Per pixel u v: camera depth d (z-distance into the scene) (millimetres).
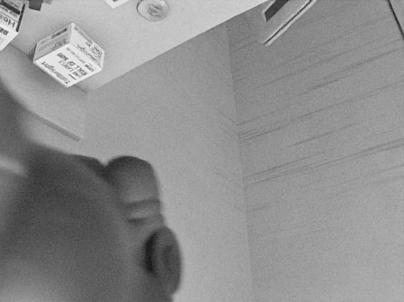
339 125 1183
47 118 682
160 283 67
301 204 1161
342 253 1042
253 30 1122
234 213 1190
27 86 663
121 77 926
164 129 1012
